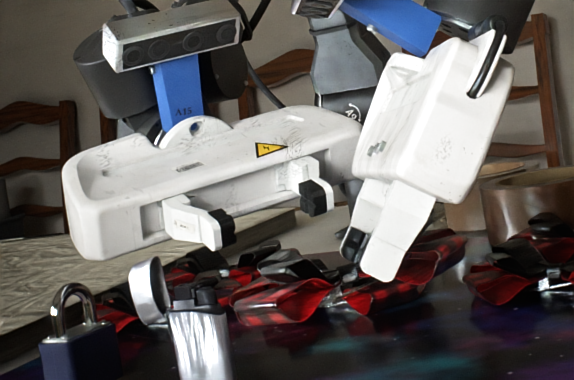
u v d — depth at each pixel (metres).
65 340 0.669
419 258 0.634
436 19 0.607
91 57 0.757
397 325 0.714
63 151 3.523
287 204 3.277
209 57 0.832
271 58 3.291
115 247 0.660
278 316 0.551
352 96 1.123
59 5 3.621
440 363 0.611
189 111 0.752
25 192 3.696
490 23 0.530
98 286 0.946
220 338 0.641
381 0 0.604
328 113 0.768
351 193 1.124
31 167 3.575
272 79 3.208
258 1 3.306
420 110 0.518
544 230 0.819
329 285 0.569
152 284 0.674
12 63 3.709
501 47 0.514
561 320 0.656
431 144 0.507
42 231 3.669
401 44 0.620
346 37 1.108
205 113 0.831
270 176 0.716
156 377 0.690
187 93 0.750
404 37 0.603
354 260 0.633
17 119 3.624
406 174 0.509
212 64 0.831
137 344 0.793
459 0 0.596
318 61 1.127
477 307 0.725
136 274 0.662
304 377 0.631
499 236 0.915
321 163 0.735
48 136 3.651
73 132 3.556
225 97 0.844
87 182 0.682
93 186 0.679
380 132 0.630
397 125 0.574
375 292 0.753
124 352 0.775
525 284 0.725
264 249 0.939
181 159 0.711
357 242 0.633
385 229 0.544
